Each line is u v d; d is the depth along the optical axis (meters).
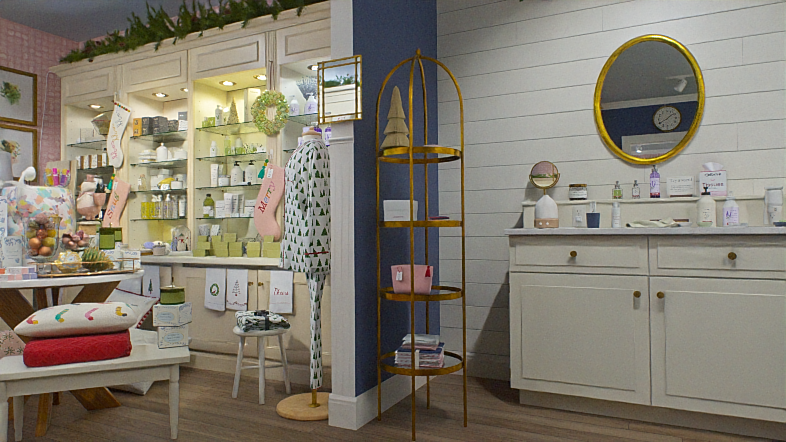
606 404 2.541
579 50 2.988
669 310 2.358
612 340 2.462
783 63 2.564
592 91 2.954
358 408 2.405
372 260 2.573
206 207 3.840
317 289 2.537
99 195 2.683
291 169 2.638
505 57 3.178
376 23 2.649
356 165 2.451
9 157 4.100
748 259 2.228
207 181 3.951
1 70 4.423
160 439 2.298
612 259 2.466
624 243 2.444
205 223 3.927
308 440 2.273
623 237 2.450
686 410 2.390
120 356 2.289
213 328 3.426
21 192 2.522
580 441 2.238
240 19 3.478
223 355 3.397
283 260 2.710
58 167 4.441
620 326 2.447
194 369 3.449
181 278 3.549
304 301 3.106
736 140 2.646
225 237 3.553
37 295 2.365
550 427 2.397
